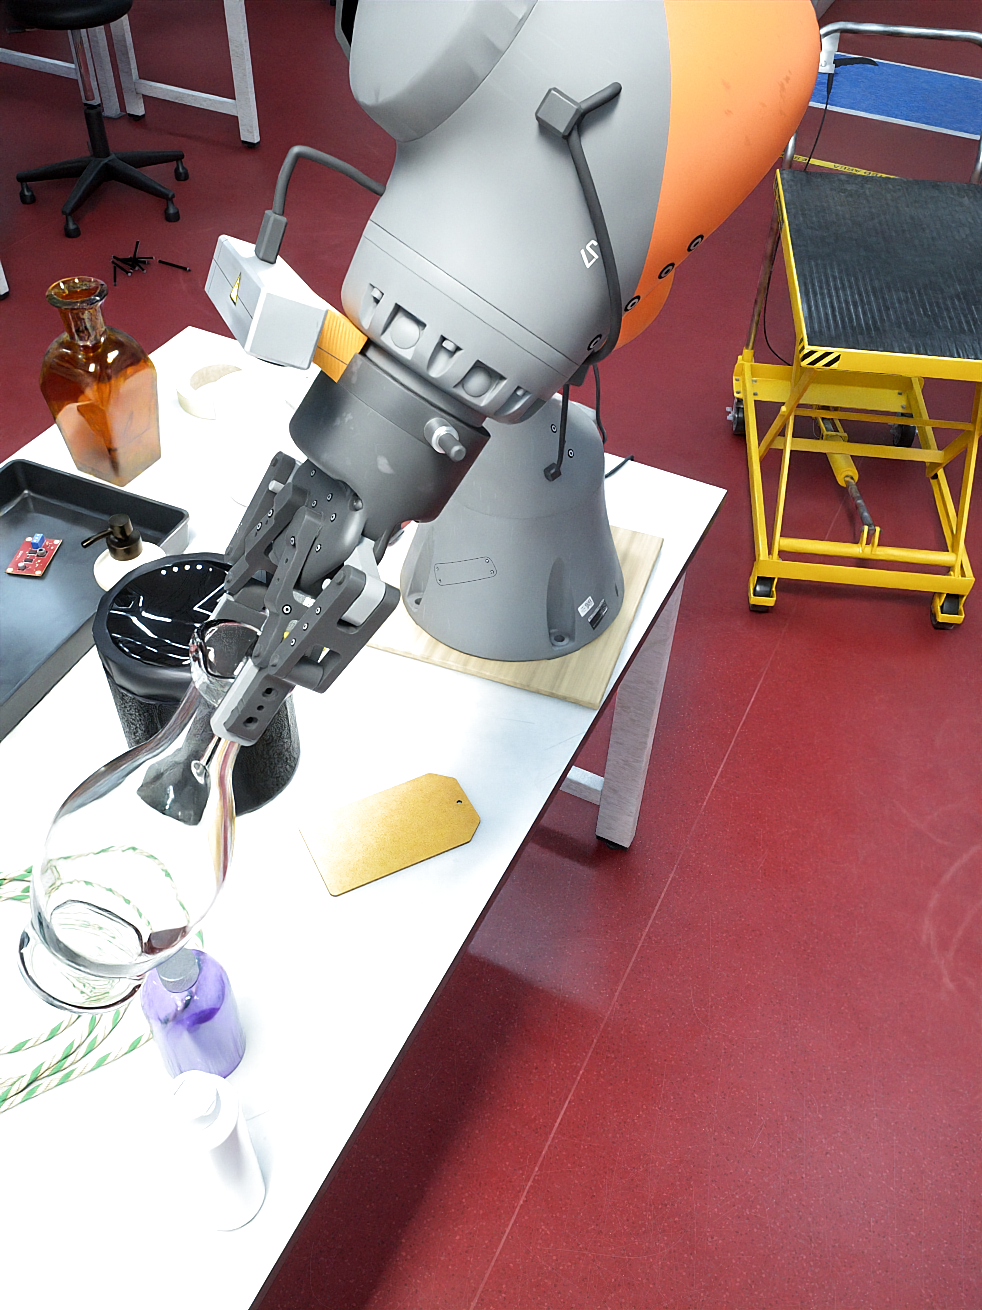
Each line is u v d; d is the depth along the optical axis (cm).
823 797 200.4
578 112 38.2
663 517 134.2
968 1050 168.0
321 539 47.5
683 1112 160.5
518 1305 142.7
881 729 211.9
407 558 121.2
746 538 249.8
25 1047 86.4
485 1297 143.2
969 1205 152.5
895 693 218.4
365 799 103.8
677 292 326.5
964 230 216.2
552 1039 167.6
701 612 232.8
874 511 257.8
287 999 90.3
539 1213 150.5
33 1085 84.8
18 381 285.3
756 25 40.0
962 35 228.0
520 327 43.0
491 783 105.9
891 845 193.5
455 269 42.0
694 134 40.3
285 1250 77.7
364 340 45.2
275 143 393.0
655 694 162.2
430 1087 162.0
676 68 38.9
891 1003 173.0
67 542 127.8
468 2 37.1
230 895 96.8
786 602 235.6
